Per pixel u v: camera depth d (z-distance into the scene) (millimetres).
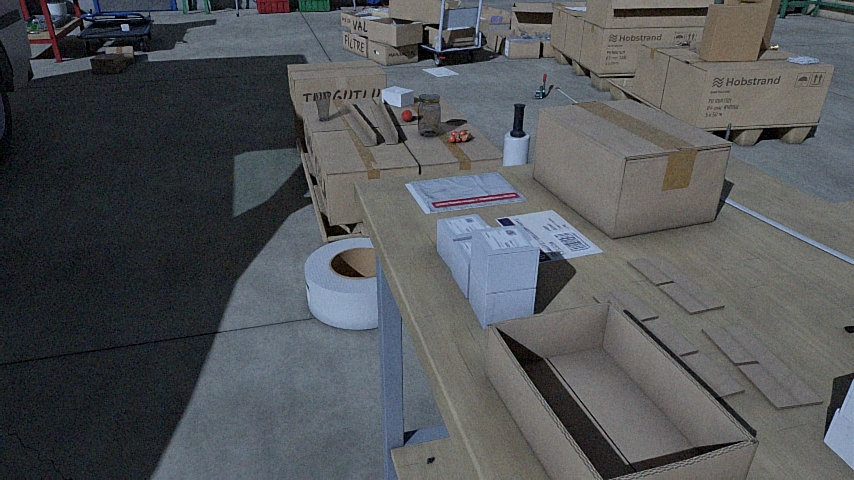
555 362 651
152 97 4516
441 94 4643
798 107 3558
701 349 681
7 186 3063
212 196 2973
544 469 534
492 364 614
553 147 1019
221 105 4345
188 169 3278
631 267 837
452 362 659
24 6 6193
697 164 892
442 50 5361
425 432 1373
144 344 1962
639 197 885
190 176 3192
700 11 4569
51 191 3012
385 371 1229
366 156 2460
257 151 3528
